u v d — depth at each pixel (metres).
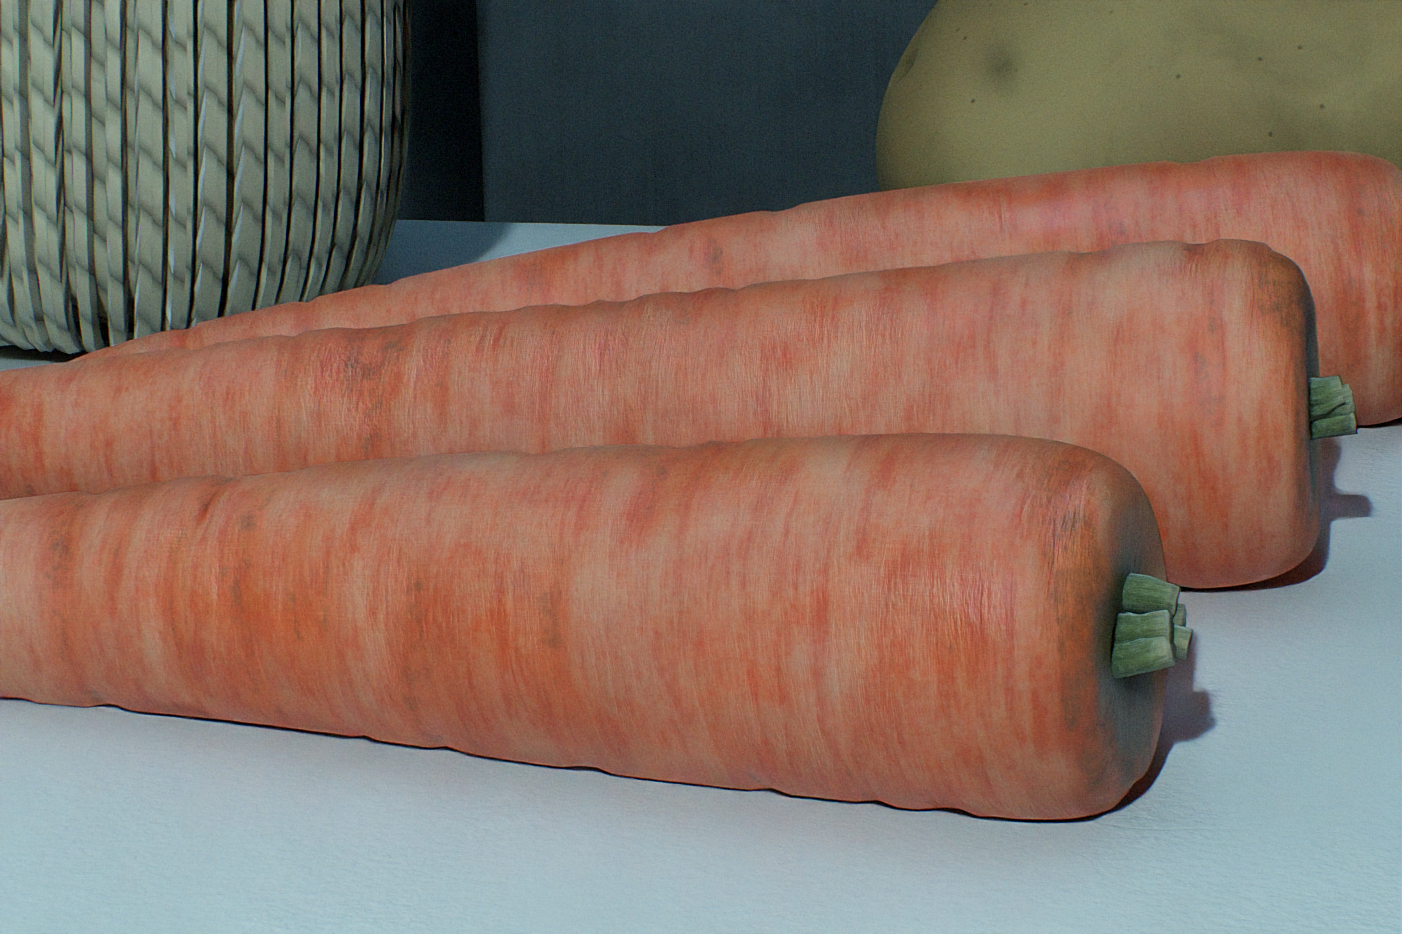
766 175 1.908
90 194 0.451
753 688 0.302
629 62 1.906
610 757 0.314
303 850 0.304
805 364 0.363
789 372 0.363
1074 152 0.456
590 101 1.916
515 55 1.917
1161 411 0.352
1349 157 0.422
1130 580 0.306
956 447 0.305
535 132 1.927
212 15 0.447
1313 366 0.372
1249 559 0.359
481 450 0.371
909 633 0.296
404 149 0.483
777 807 0.312
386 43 0.470
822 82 1.888
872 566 0.298
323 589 0.319
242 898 0.294
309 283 0.469
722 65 1.896
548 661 0.310
